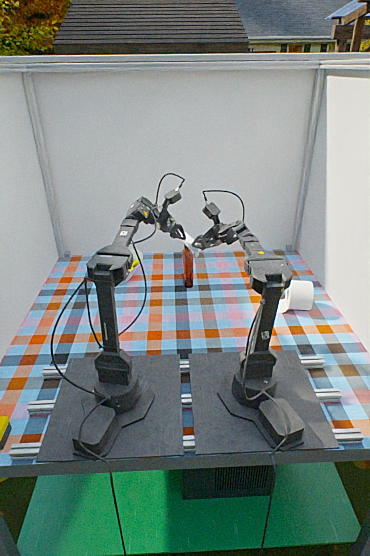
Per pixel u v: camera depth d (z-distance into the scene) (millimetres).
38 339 1405
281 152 1804
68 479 1571
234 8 4990
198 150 1781
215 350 1342
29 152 1625
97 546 1352
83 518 1436
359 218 1358
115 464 981
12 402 1143
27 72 1560
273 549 1542
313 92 1677
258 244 1028
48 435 998
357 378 1217
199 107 1686
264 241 2040
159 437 989
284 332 1428
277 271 874
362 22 3840
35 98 1635
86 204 1889
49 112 1668
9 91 1438
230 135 1753
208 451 952
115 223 1947
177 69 1580
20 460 974
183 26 4560
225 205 1926
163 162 1801
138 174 1825
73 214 1912
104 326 967
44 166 1756
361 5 3900
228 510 1457
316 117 1702
